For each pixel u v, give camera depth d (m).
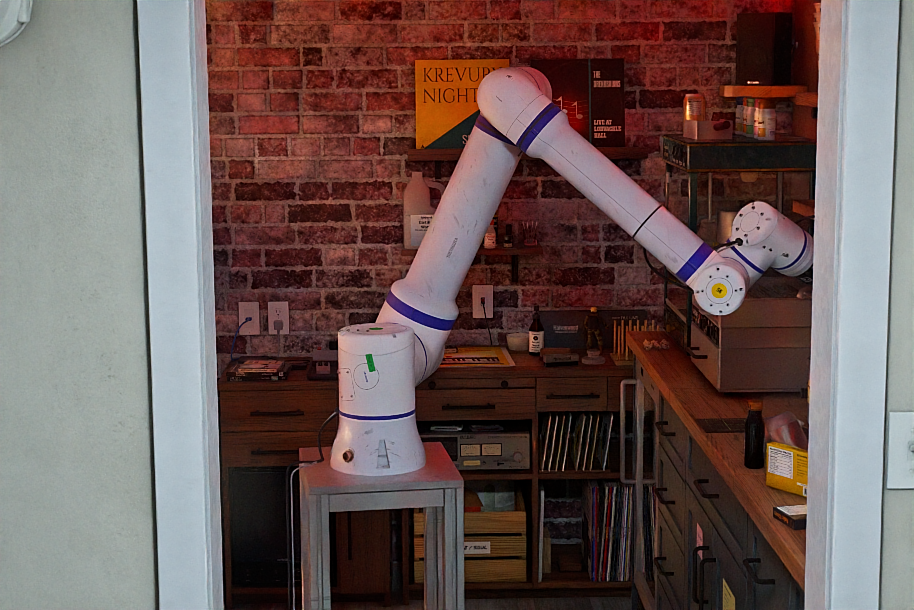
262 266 5.457
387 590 5.162
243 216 5.424
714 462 3.520
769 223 3.188
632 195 3.144
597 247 5.470
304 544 3.462
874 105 2.240
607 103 5.360
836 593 2.348
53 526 2.322
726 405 3.949
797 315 4.014
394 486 3.182
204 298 2.286
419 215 5.275
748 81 5.272
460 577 3.232
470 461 5.150
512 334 5.450
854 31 2.223
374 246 5.456
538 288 5.492
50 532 2.323
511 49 5.362
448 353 5.318
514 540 5.191
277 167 5.401
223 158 5.398
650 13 5.359
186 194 2.235
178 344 2.267
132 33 2.217
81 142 2.238
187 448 2.291
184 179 2.232
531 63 5.360
